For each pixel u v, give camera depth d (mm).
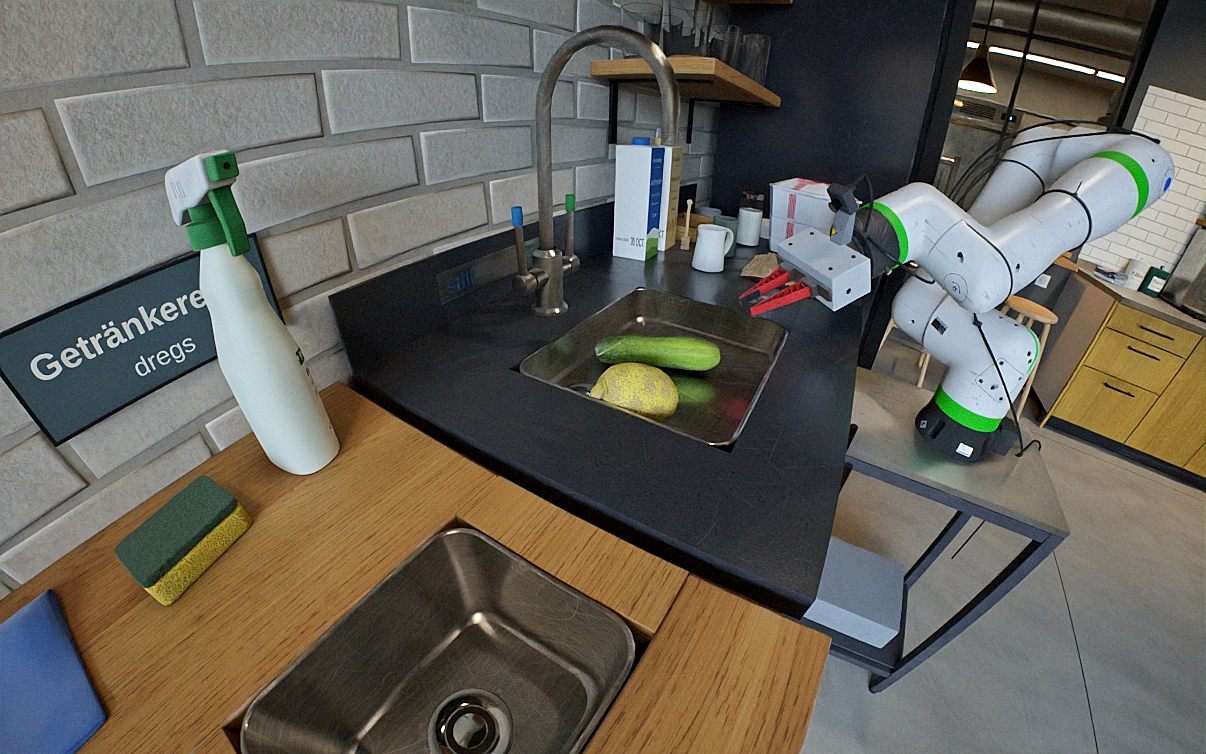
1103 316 1487
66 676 155
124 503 273
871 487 1579
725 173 1137
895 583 958
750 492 330
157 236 247
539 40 511
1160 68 1082
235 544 265
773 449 372
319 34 287
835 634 955
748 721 192
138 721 152
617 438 383
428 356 498
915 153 836
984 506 557
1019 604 1082
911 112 789
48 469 211
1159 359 1329
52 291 190
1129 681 783
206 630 207
